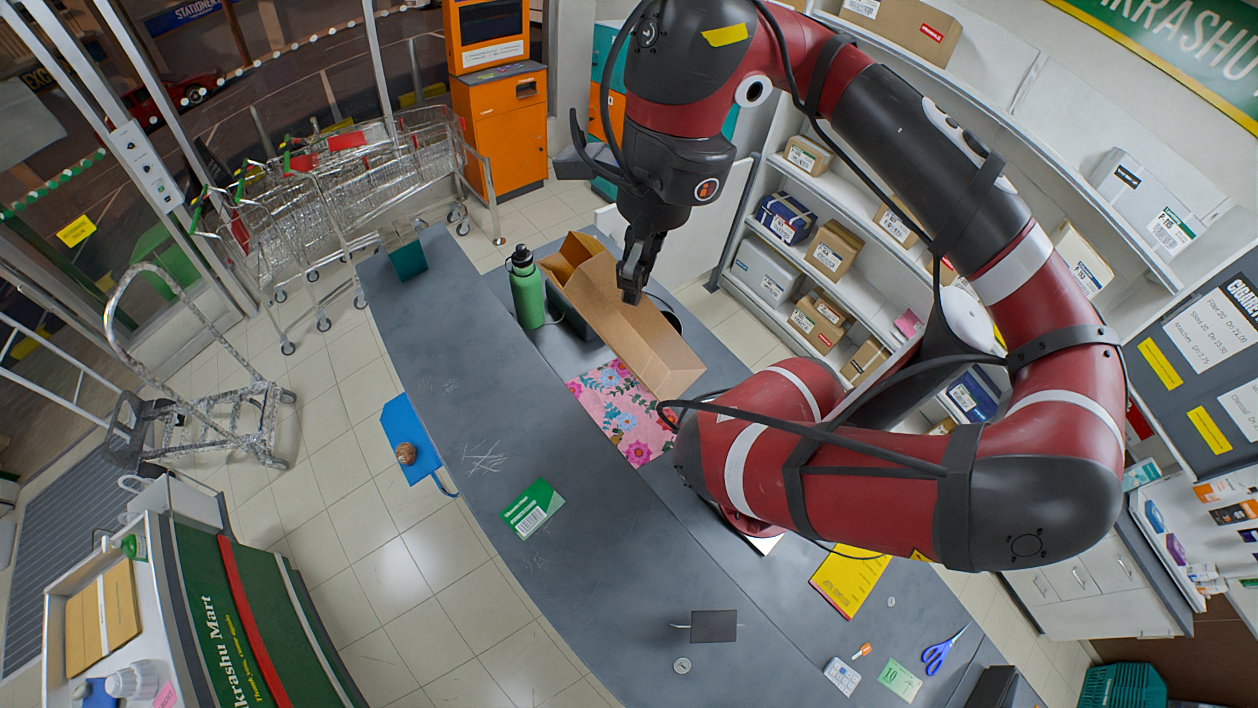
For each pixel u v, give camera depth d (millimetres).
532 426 615
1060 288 175
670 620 477
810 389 506
